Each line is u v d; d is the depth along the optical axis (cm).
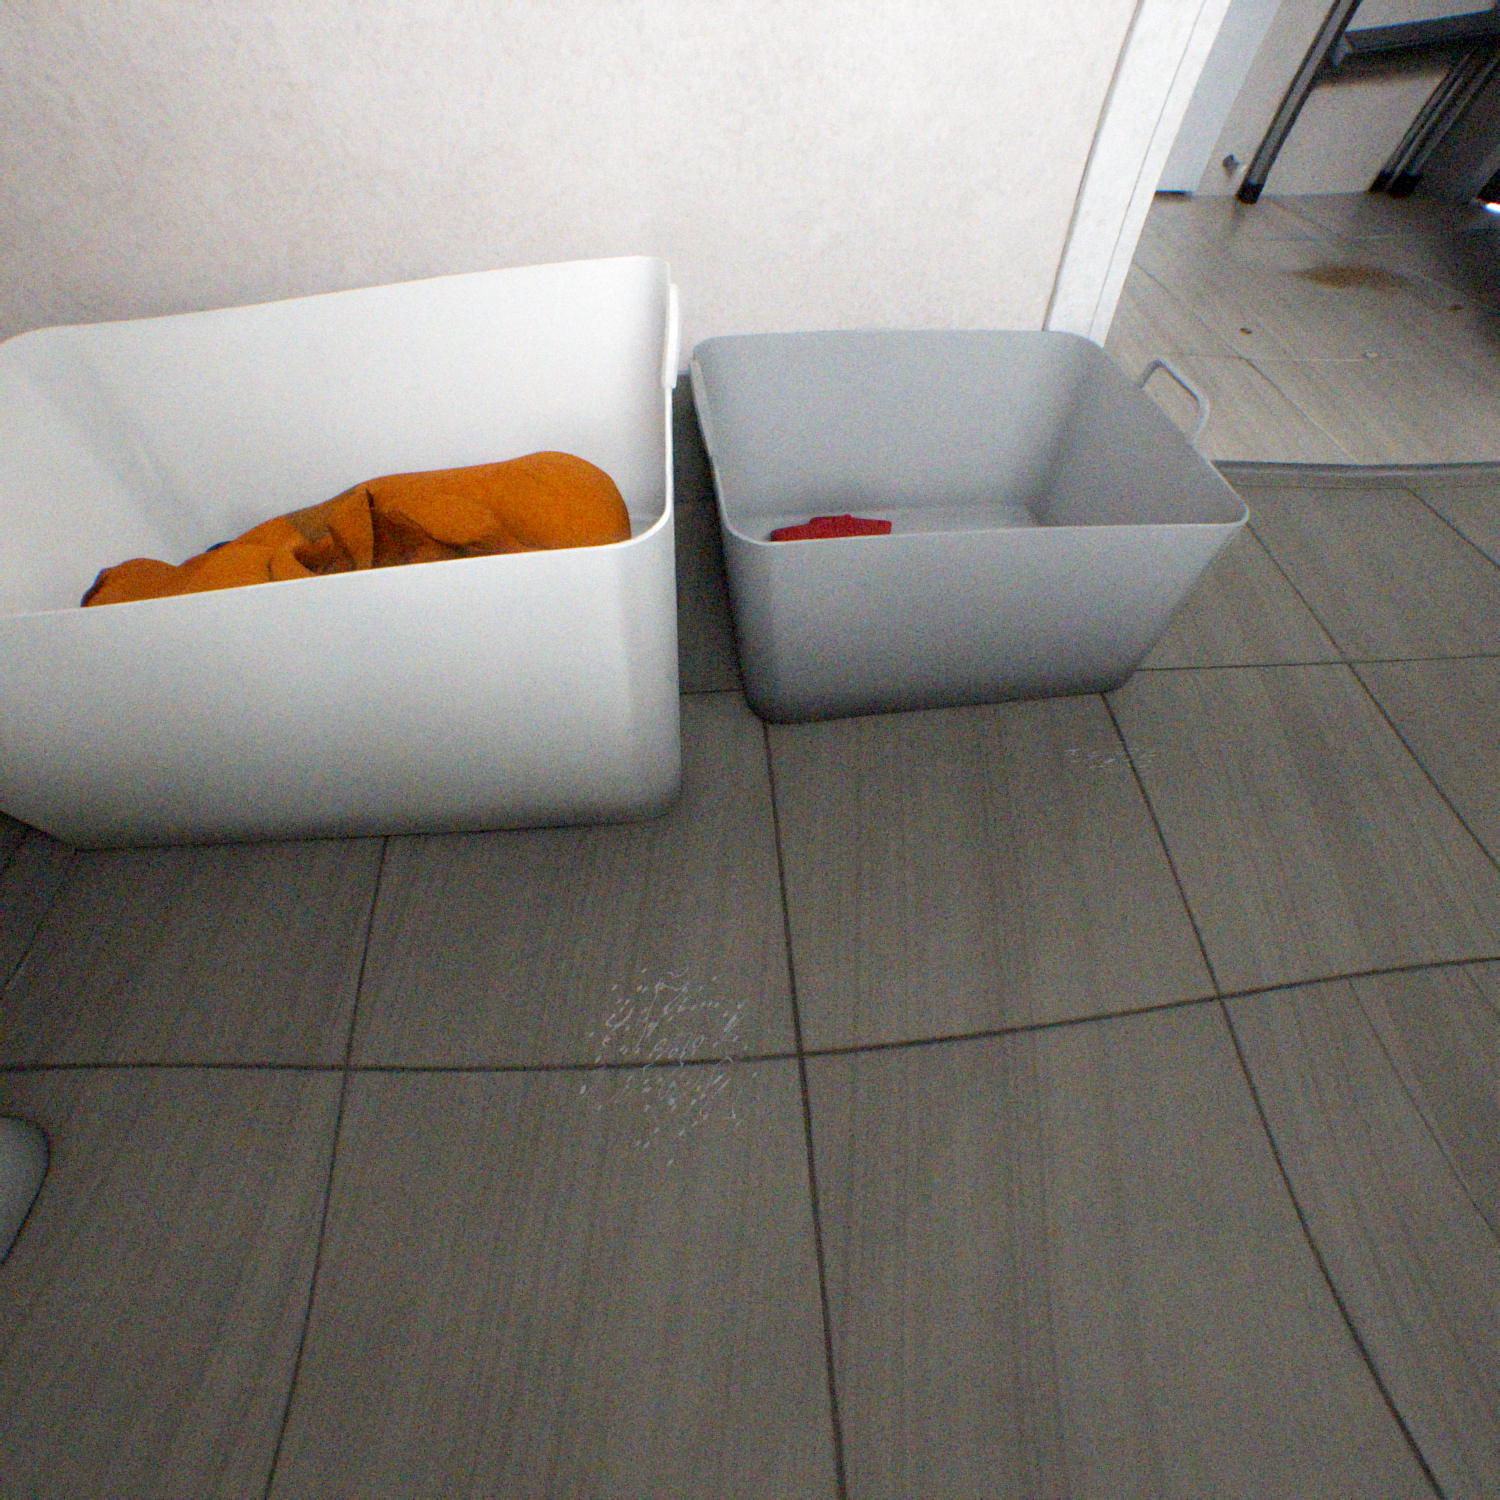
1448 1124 40.5
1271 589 70.1
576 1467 32.6
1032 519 75.6
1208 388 96.4
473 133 48.3
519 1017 47.1
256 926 50.7
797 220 55.4
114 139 46.8
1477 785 55.3
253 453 65.3
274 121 46.6
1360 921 48.6
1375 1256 36.7
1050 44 45.7
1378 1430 32.8
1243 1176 39.4
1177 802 55.3
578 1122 43.2
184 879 53.0
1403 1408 33.2
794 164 51.7
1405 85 144.5
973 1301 36.6
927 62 46.3
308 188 50.0
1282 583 70.7
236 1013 46.8
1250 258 131.6
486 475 58.7
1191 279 123.3
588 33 44.1
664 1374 35.0
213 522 70.8
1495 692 61.5
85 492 58.8
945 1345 35.4
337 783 47.7
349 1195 40.3
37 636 33.1
